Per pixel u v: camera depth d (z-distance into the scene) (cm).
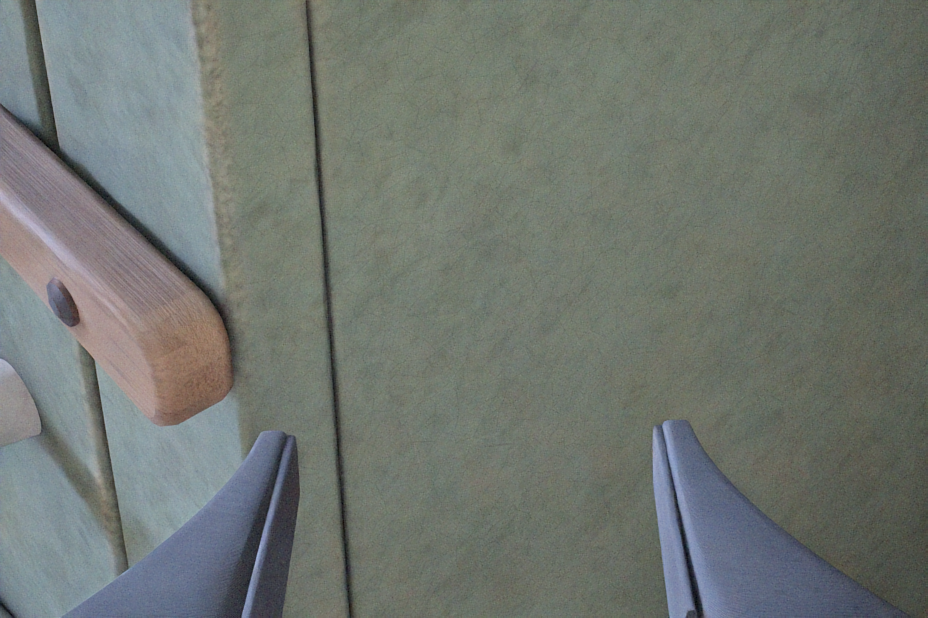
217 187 40.5
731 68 47.5
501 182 45.0
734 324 52.8
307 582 48.3
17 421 53.7
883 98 51.5
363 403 46.2
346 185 42.4
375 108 41.8
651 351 51.3
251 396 44.0
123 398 48.9
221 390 42.7
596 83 45.1
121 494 51.7
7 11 44.4
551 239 47.0
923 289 57.1
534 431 50.3
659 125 47.1
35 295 50.4
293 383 44.5
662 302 50.6
